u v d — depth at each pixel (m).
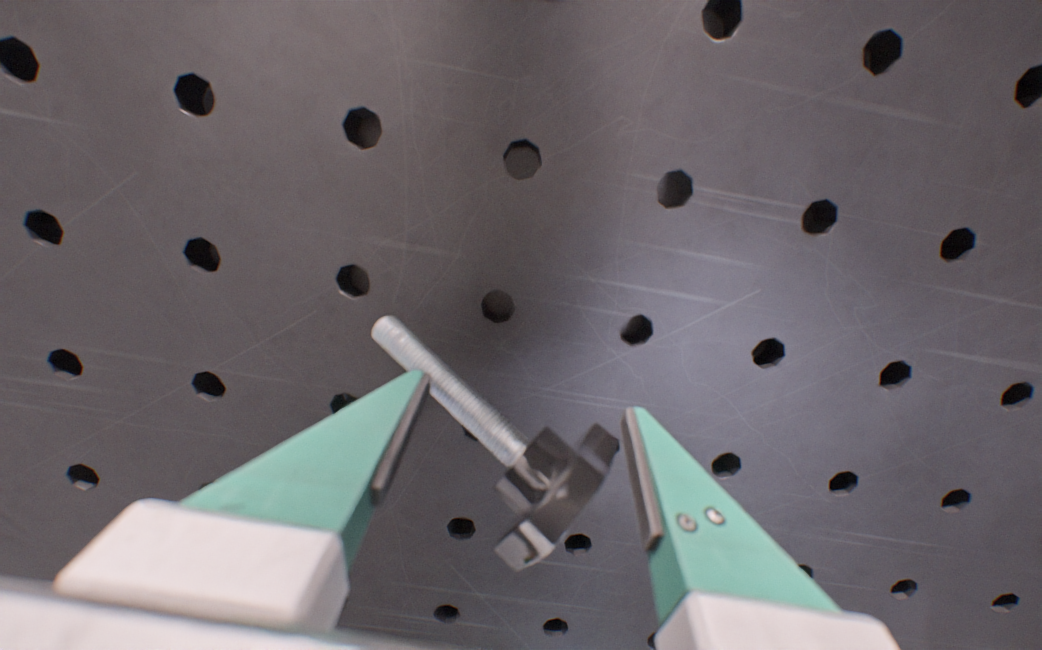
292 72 0.120
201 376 0.153
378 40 0.118
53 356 0.147
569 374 0.149
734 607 0.055
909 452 0.161
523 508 0.084
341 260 0.136
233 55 0.118
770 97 0.123
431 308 0.141
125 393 0.149
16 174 0.127
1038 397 0.154
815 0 0.116
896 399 0.154
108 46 0.117
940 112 0.125
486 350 0.146
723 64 0.121
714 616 0.053
